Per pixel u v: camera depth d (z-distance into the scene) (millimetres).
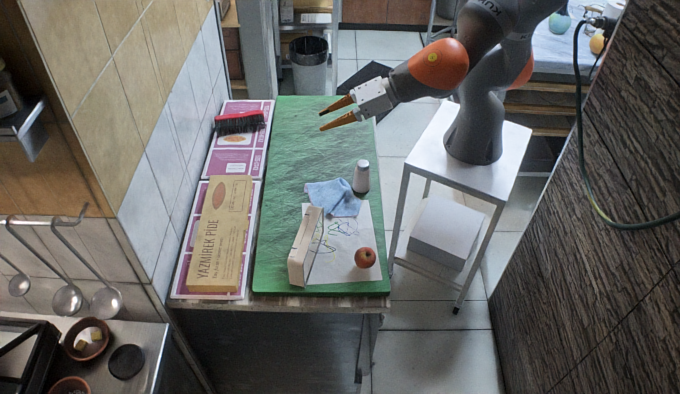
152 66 1113
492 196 1587
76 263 1082
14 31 617
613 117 1178
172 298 1234
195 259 1272
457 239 2077
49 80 684
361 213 1412
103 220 948
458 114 1664
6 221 855
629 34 1083
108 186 905
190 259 1316
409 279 2308
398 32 4071
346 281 1248
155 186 1166
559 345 1465
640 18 1032
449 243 2061
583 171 1228
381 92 1154
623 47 1114
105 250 1031
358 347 1414
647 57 1016
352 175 1524
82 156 809
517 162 1702
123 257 1050
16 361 1060
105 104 878
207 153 1635
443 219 2157
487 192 1594
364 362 1579
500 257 2396
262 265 1282
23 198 904
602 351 1204
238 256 1280
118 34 914
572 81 2286
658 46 972
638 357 1038
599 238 1250
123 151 971
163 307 1226
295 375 1602
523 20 1204
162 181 1215
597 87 1255
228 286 1220
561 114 2349
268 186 1489
